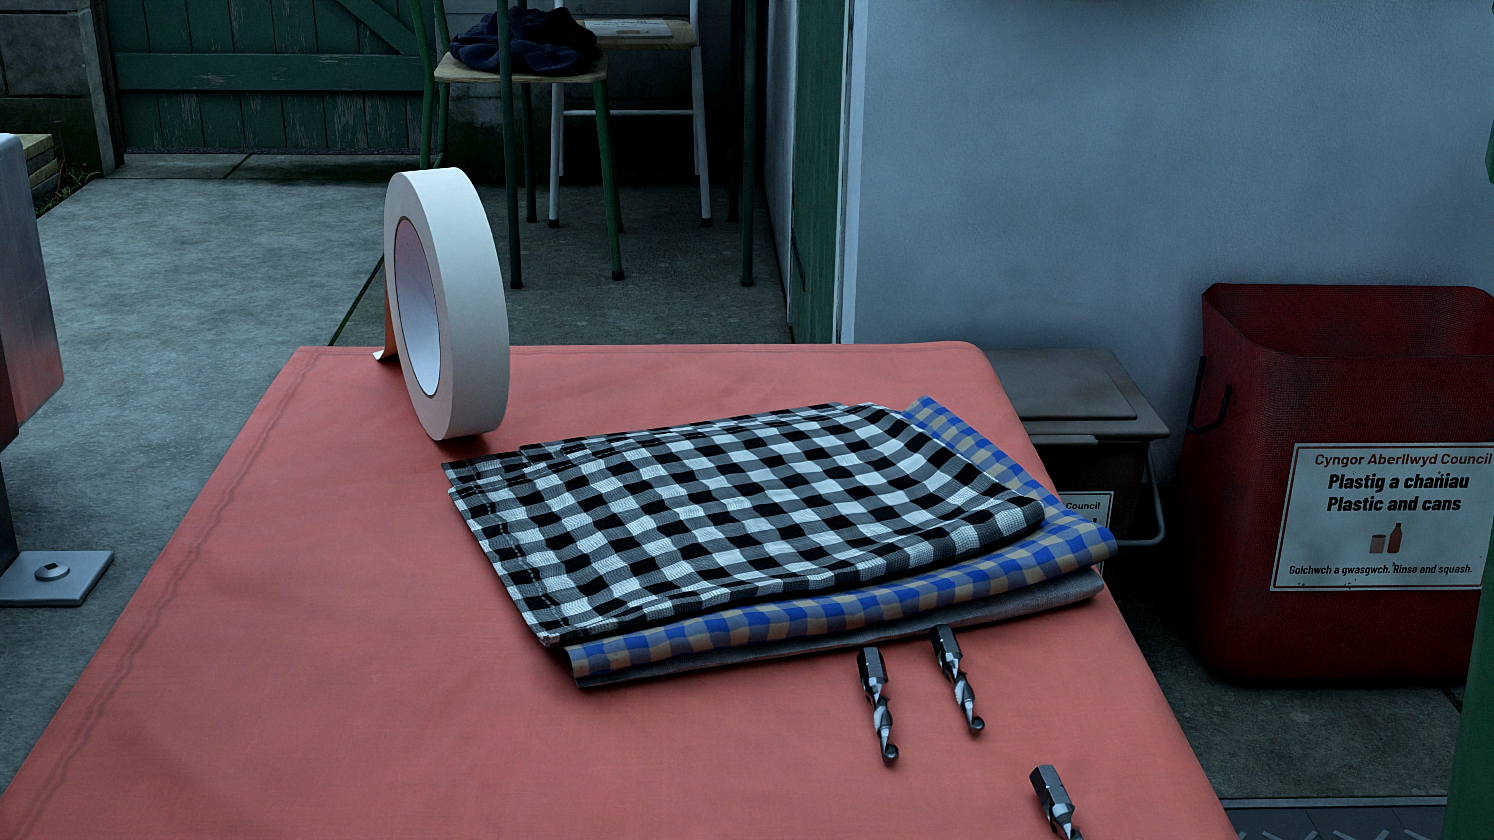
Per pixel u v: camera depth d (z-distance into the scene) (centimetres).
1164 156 194.9
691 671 41.1
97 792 35.9
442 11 357.2
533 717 39.0
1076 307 202.7
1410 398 178.4
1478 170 197.3
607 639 40.0
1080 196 196.6
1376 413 178.8
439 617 43.5
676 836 34.7
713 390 59.7
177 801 35.6
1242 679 197.2
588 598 43.2
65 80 415.4
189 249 365.1
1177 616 211.7
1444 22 189.5
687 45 373.4
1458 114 194.2
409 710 39.2
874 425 53.0
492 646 42.1
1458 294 200.5
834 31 225.2
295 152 457.1
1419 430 179.9
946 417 52.5
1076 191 196.3
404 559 46.6
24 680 40.5
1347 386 177.6
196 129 437.3
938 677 40.9
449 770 36.9
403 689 40.1
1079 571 43.9
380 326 317.0
